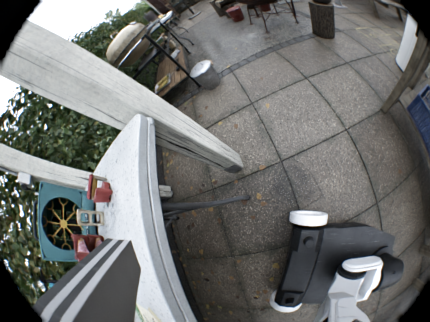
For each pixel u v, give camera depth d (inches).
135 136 8.53
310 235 17.33
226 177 36.77
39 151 12.70
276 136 32.69
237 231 31.59
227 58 49.60
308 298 13.68
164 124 12.83
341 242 15.00
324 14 18.75
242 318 21.96
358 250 12.43
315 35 31.25
